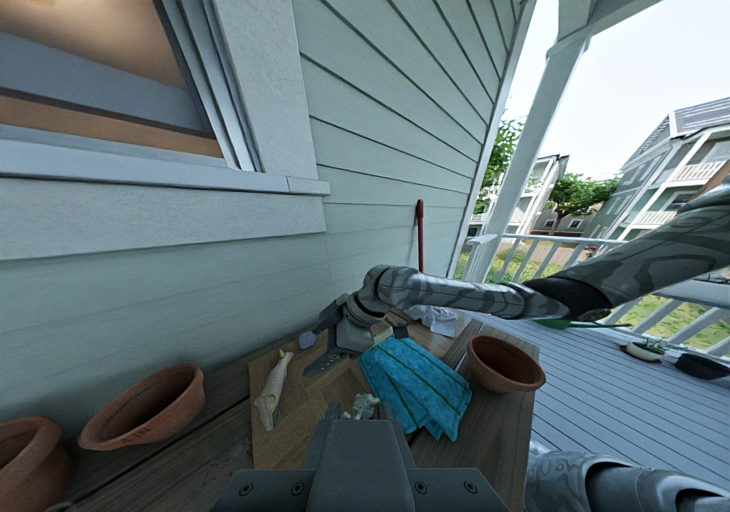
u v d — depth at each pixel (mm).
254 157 264
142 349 258
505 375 285
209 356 327
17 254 161
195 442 215
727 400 723
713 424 644
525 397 258
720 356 840
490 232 1413
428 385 257
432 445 207
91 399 238
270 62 222
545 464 353
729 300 690
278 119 249
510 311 210
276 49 221
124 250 209
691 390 766
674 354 956
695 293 741
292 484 60
